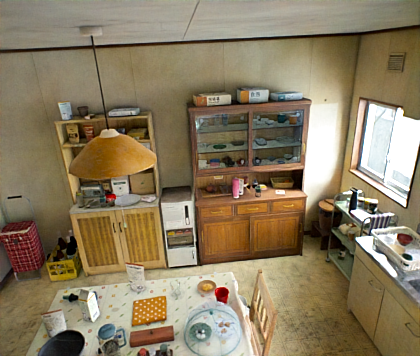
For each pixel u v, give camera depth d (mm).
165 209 3156
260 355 2016
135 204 3147
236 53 3058
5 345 2627
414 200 2555
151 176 3285
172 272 3410
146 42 2892
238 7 977
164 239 3521
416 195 2528
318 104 3338
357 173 3374
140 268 2126
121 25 1320
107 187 3338
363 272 2439
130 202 3165
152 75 3058
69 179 3102
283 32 2446
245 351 1704
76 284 3302
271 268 3393
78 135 3033
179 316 1954
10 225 3304
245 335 1800
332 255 3376
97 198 3329
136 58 2984
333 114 3398
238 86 3182
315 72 3205
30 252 3291
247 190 3453
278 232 3425
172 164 3434
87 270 3355
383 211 2972
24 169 3289
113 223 3152
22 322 2852
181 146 3365
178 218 3211
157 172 3338
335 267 3359
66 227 3599
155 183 3208
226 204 3197
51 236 3624
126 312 2006
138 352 1710
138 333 1794
